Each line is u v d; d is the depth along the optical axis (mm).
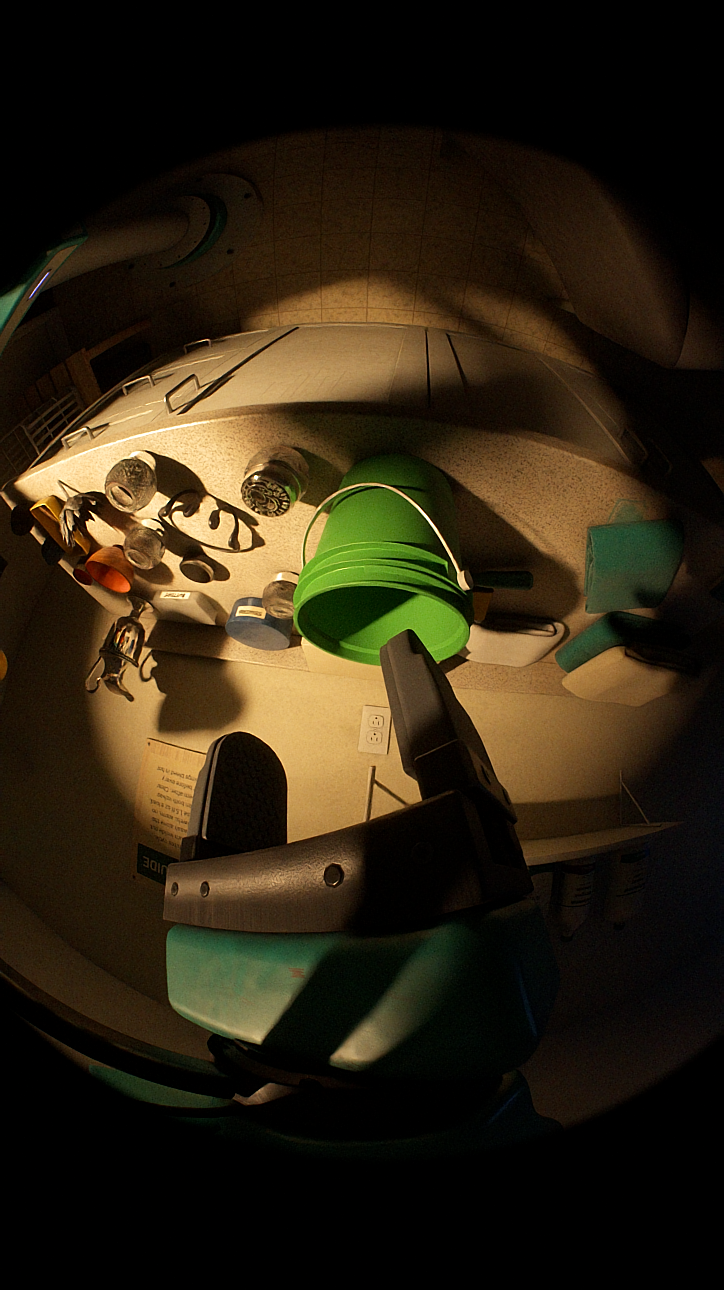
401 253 451
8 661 695
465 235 355
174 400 381
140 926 461
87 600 864
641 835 471
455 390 385
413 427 298
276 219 287
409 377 398
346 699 785
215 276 458
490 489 362
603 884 581
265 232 332
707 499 386
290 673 805
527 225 256
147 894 514
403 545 249
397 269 510
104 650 590
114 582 536
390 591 423
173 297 485
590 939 504
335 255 459
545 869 510
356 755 730
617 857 525
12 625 712
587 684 637
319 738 741
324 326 628
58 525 416
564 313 535
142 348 646
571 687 682
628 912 433
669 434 529
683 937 423
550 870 510
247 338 598
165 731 713
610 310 249
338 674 741
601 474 300
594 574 404
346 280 553
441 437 306
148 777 649
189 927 52
